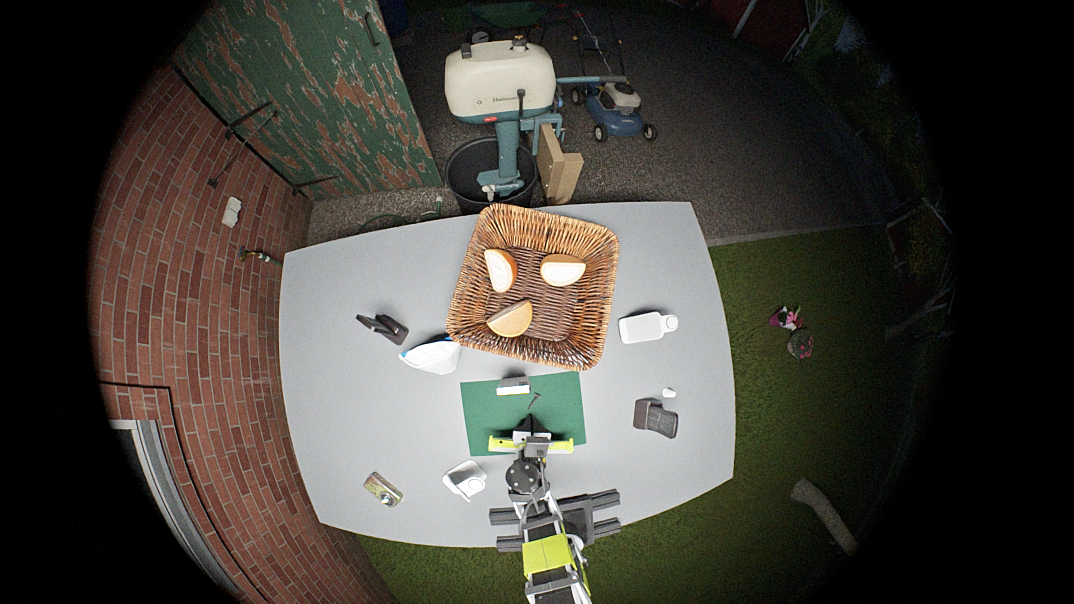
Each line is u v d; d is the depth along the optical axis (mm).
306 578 394
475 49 589
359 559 905
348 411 576
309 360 605
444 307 658
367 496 507
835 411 1246
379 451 552
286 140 998
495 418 592
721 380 617
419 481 536
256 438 751
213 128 554
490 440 507
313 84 714
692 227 738
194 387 469
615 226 727
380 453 551
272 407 971
